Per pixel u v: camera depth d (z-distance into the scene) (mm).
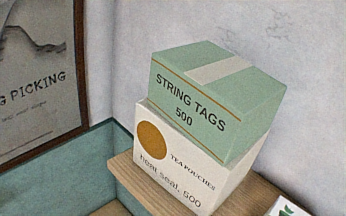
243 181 432
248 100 257
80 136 739
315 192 366
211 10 396
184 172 346
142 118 366
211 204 332
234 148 272
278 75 354
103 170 920
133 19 550
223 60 326
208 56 329
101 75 679
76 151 759
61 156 718
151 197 387
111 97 755
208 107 272
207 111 275
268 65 361
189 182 347
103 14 574
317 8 267
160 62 311
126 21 571
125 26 581
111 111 787
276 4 310
